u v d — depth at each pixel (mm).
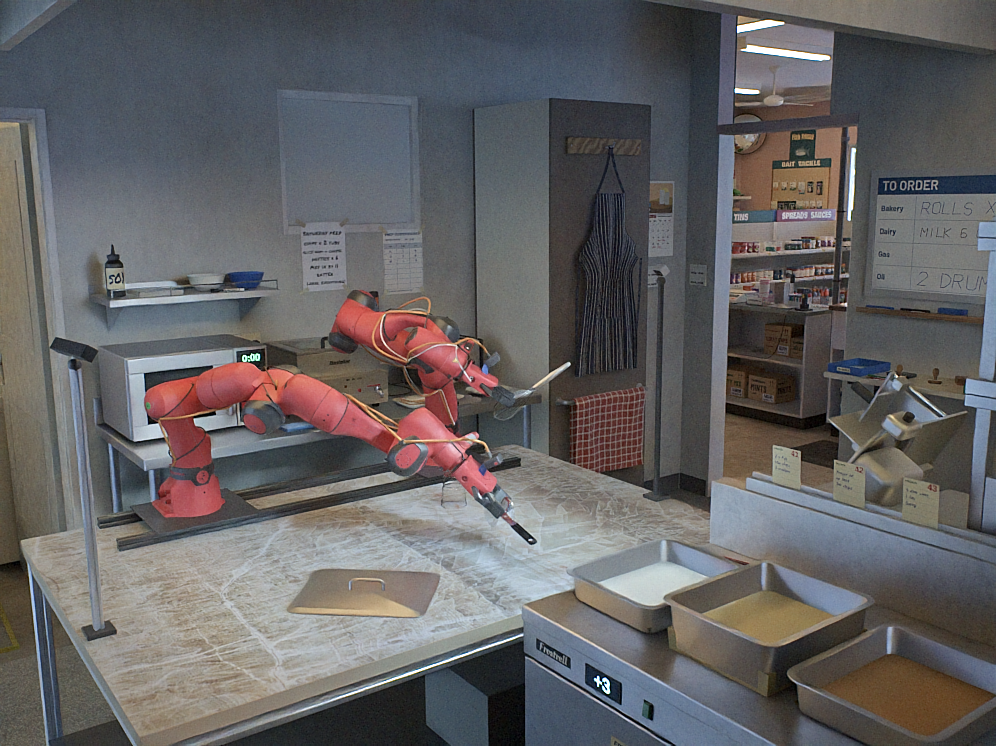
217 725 1725
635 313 4375
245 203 3864
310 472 4213
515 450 3489
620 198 4216
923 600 1870
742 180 13918
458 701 2567
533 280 4218
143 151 3599
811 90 12321
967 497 2417
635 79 5032
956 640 1797
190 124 3689
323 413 2418
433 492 2998
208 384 2535
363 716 2785
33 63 3337
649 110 4325
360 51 4071
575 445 4225
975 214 4074
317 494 2989
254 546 2544
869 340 4563
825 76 10889
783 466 2137
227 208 3822
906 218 4330
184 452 2658
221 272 3845
